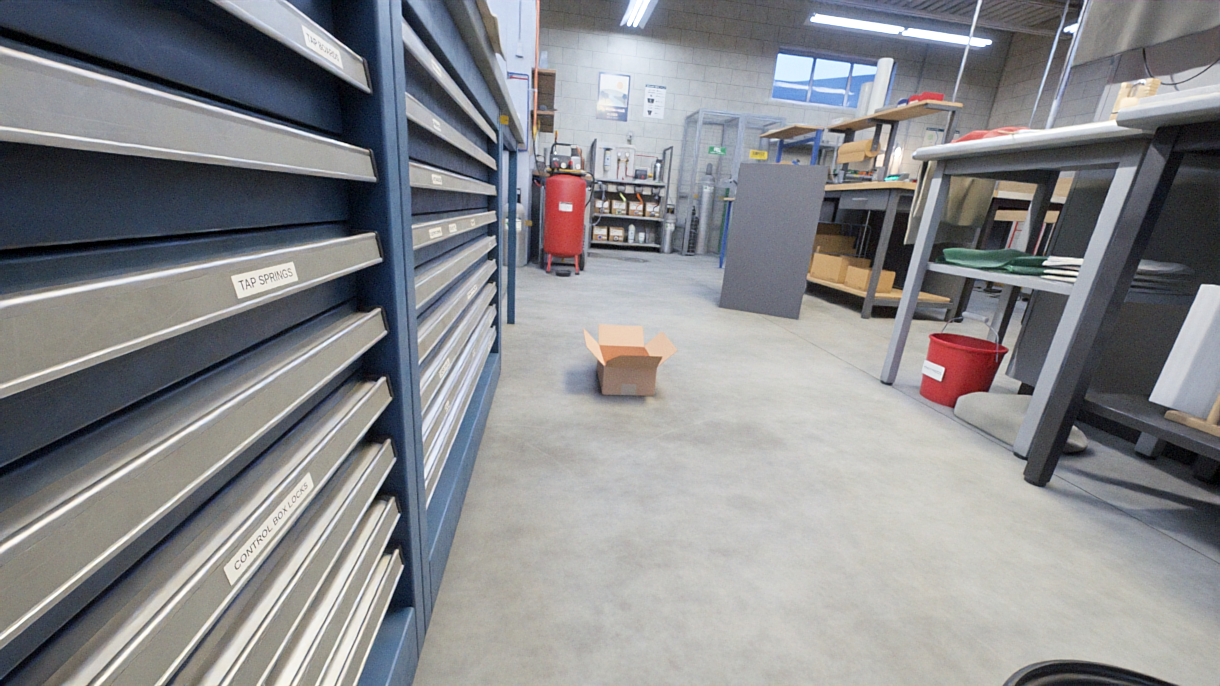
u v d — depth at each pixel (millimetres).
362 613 464
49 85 149
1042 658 686
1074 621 758
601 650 646
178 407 236
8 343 139
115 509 177
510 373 1642
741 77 6488
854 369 1993
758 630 696
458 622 671
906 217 3720
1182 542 985
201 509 257
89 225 187
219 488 269
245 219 283
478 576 755
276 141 272
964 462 1257
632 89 6352
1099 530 1004
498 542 833
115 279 176
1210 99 826
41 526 151
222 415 235
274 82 308
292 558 336
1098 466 1293
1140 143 1059
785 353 2151
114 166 197
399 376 490
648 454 1172
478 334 1154
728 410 1474
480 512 909
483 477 1022
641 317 2642
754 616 720
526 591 734
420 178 574
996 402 1450
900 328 1755
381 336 449
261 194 298
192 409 240
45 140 145
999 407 1428
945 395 1646
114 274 199
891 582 811
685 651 654
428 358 745
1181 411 1008
